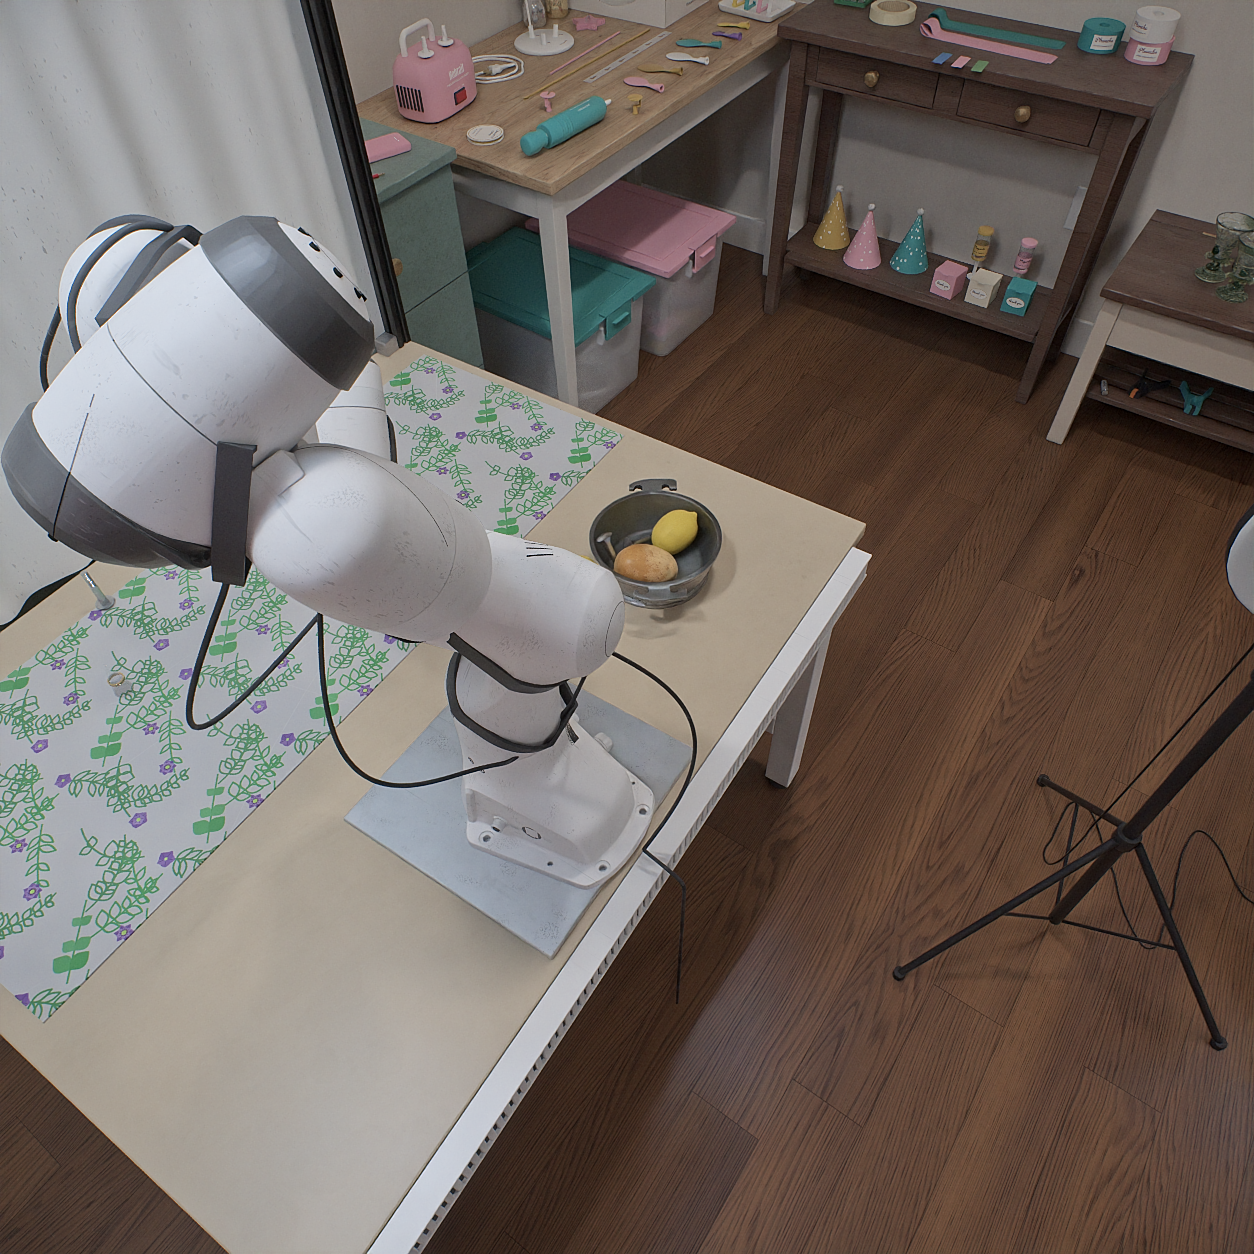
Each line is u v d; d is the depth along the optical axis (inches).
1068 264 89.78
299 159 53.00
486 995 36.67
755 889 68.31
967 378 105.48
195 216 49.27
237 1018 36.36
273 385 19.13
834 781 73.73
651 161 124.18
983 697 78.36
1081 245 87.96
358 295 20.04
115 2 41.72
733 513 53.18
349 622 23.38
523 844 39.89
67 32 40.33
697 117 89.78
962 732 76.26
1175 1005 62.48
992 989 63.43
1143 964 64.23
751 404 103.54
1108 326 86.96
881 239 109.70
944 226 106.93
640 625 48.21
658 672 46.30
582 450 56.75
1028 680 79.32
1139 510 91.69
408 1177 32.82
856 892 67.97
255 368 18.79
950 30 87.80
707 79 86.09
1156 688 78.48
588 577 29.75
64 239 43.95
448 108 81.17
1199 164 88.72
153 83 44.48
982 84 84.11
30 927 38.76
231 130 49.22
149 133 45.65
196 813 41.89
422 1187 32.72
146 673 46.91
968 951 65.09
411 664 47.00
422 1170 33.06
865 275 104.95
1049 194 98.18
